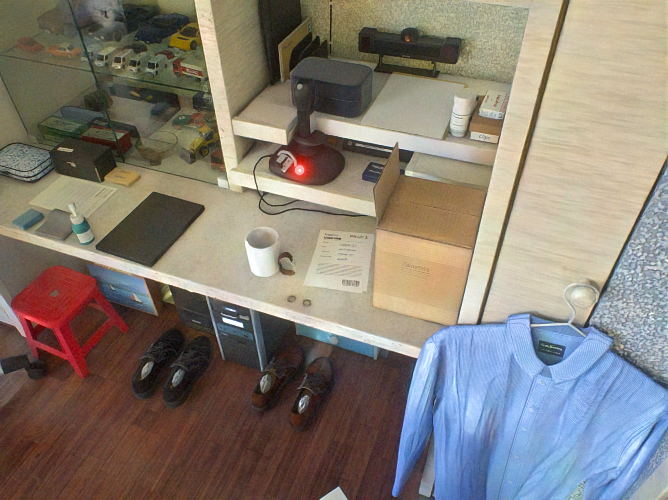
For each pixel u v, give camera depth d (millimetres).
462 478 1339
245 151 1569
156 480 1655
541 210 814
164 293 2117
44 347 1906
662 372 942
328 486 1634
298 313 1284
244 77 1461
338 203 1435
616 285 854
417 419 1239
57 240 1479
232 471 1671
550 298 923
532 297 936
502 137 759
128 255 1409
